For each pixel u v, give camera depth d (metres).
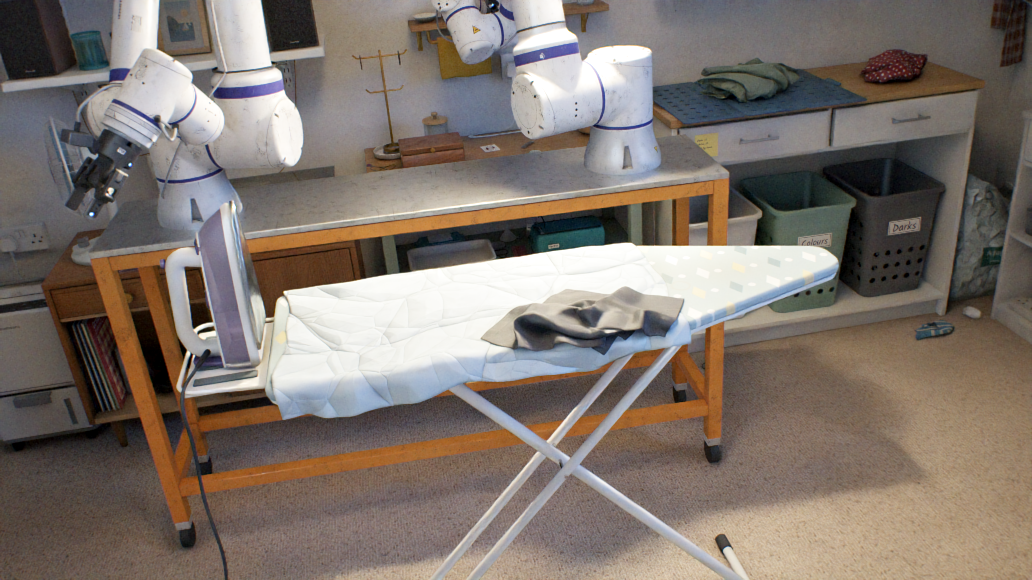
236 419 2.629
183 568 2.369
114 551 2.449
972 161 3.489
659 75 3.106
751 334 3.164
